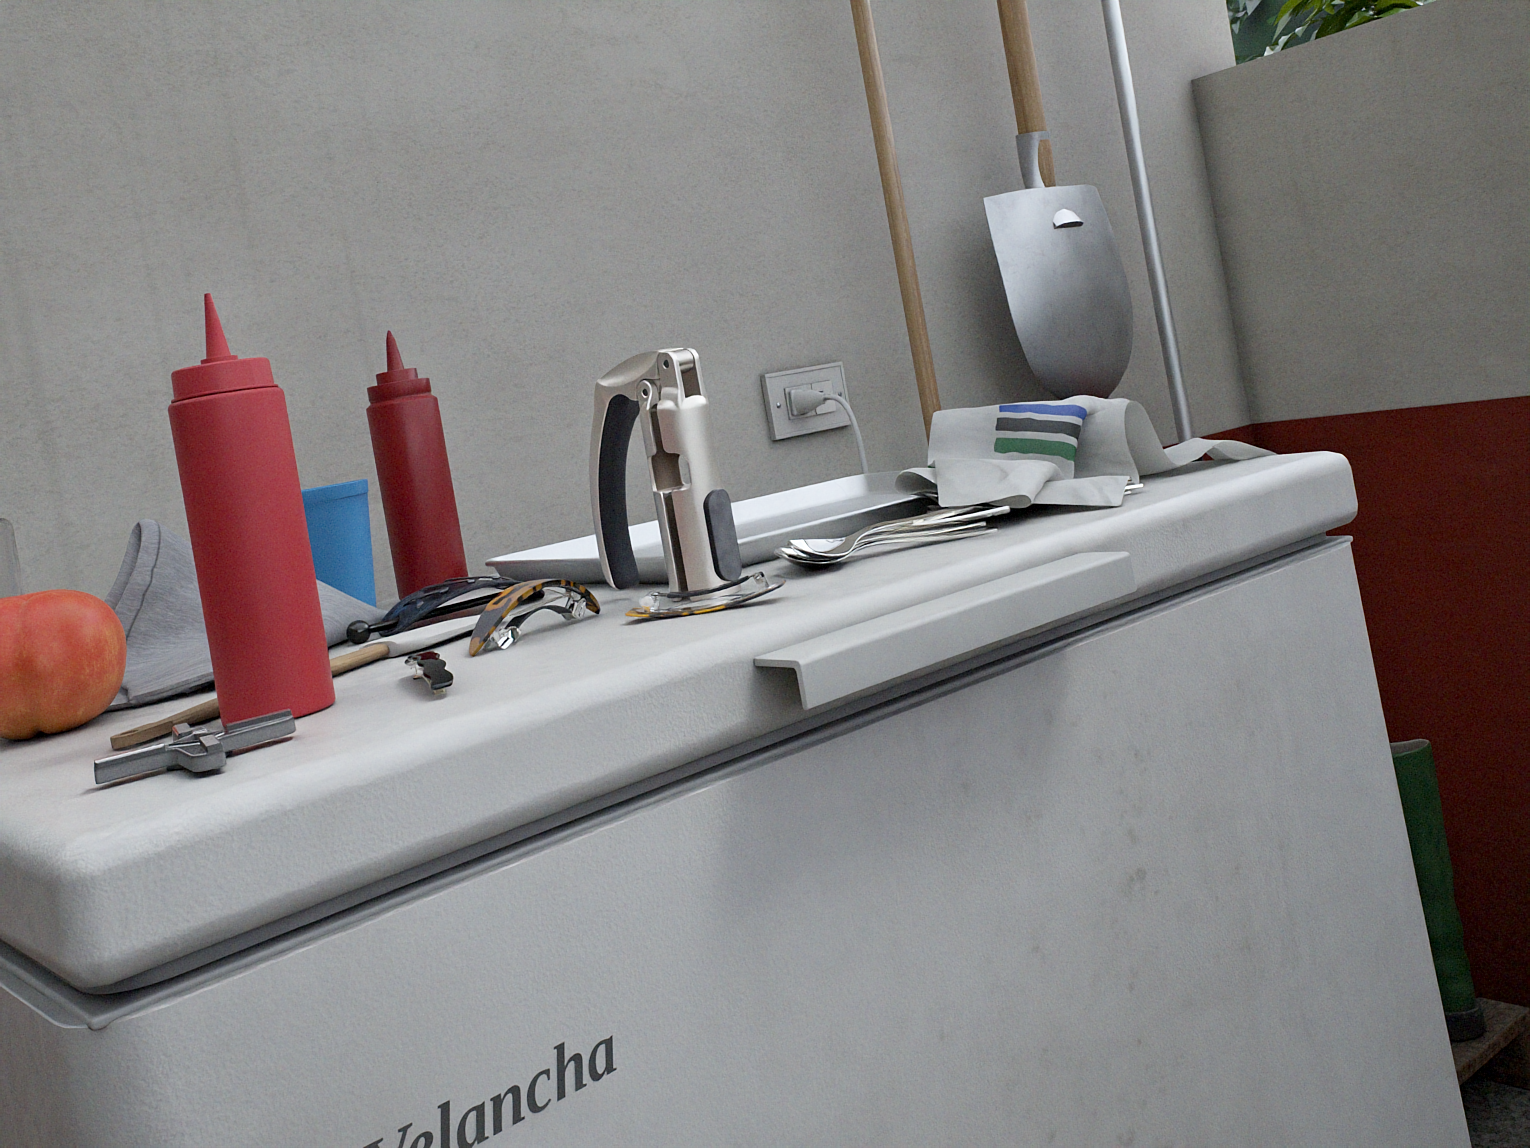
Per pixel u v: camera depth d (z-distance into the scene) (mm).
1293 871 990
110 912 538
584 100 1497
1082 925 859
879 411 1705
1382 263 1987
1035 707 856
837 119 1715
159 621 914
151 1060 547
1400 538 2017
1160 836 911
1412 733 2044
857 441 1546
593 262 1482
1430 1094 1055
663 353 868
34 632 781
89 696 793
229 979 565
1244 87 2101
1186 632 951
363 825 598
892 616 778
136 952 543
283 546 710
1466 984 1787
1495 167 1867
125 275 1202
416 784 613
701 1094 687
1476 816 1996
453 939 621
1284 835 989
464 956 623
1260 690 992
